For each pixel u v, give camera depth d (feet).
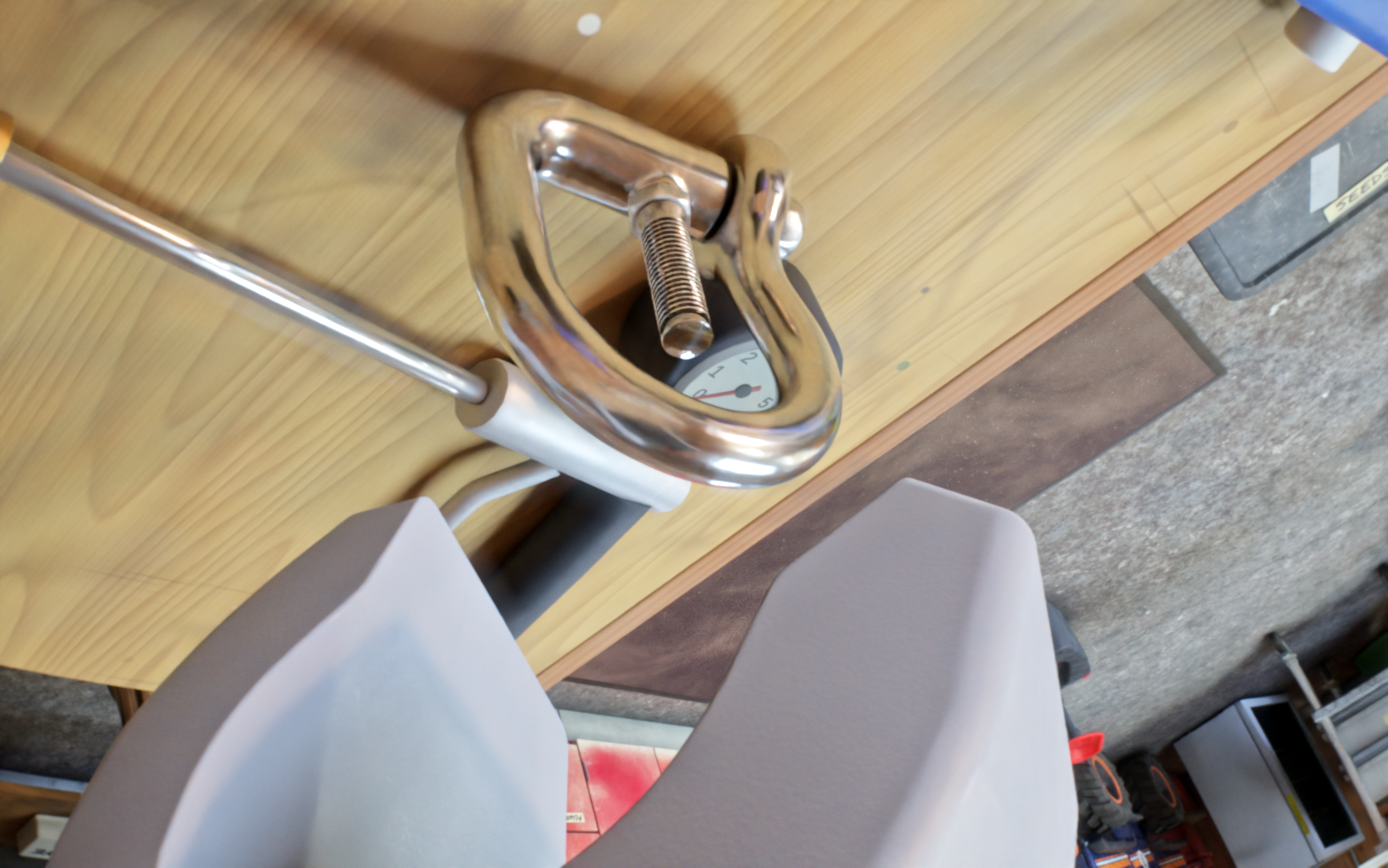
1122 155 1.205
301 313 0.949
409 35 0.839
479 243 0.738
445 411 1.201
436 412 1.198
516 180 0.776
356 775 0.461
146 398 1.052
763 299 0.882
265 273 0.921
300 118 0.867
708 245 0.957
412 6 0.821
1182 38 1.088
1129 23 1.052
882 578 0.384
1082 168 1.203
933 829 0.293
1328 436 9.863
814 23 0.944
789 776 0.312
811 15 0.936
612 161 0.890
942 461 7.938
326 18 0.807
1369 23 0.970
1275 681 17.167
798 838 0.294
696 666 9.529
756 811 0.304
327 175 0.917
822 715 0.329
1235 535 11.122
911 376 1.428
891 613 0.366
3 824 5.966
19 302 0.915
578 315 0.715
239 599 1.366
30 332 0.944
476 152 0.796
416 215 0.978
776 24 0.933
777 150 0.948
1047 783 0.417
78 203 0.795
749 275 0.896
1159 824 17.152
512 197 0.761
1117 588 11.261
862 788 0.303
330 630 0.447
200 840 0.373
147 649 1.392
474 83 0.890
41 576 1.212
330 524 1.301
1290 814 16.189
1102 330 7.180
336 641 0.450
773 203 0.925
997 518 0.407
